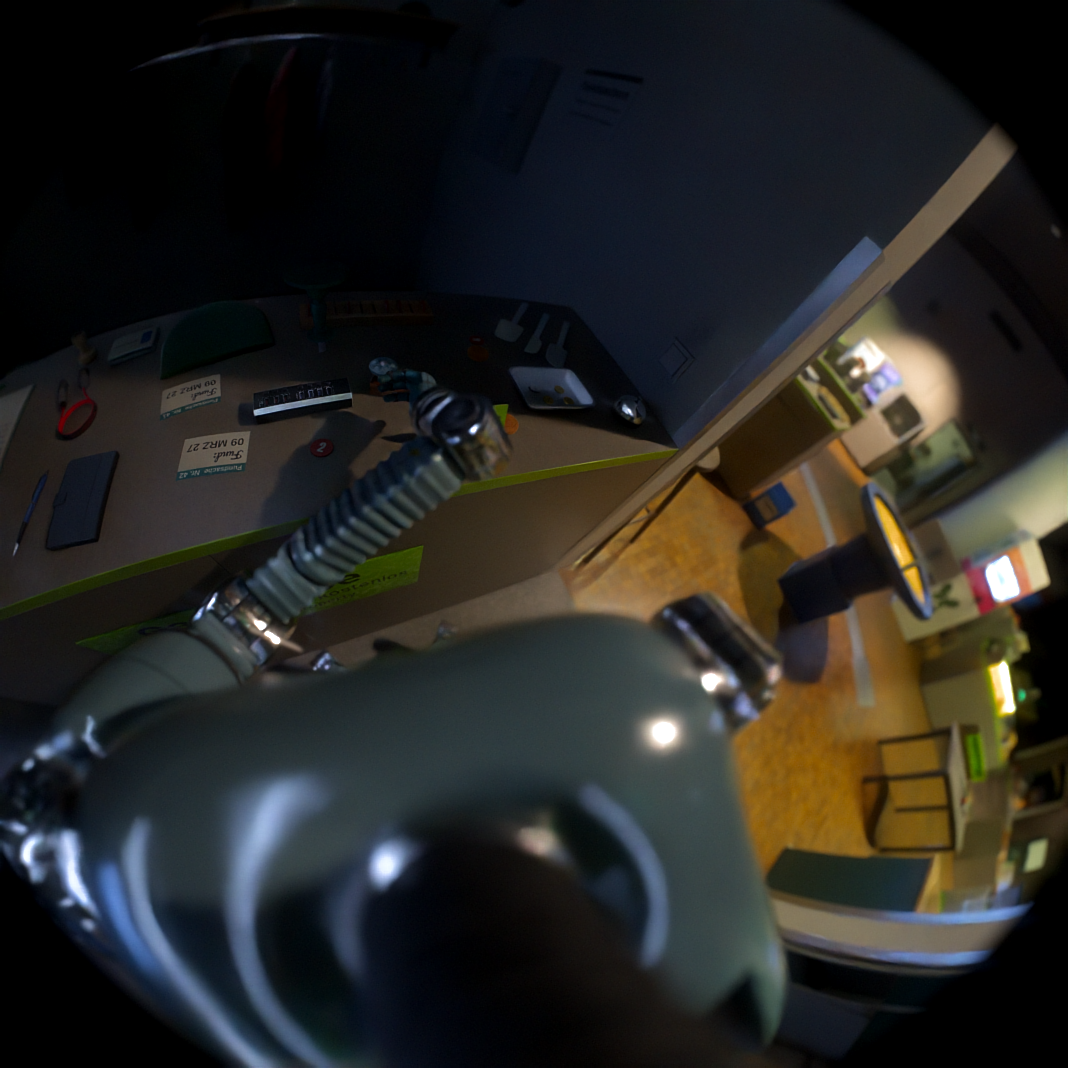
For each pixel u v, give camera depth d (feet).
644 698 0.390
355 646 3.639
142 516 0.948
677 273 2.063
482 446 0.998
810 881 3.101
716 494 7.860
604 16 1.154
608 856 0.285
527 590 4.823
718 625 0.703
